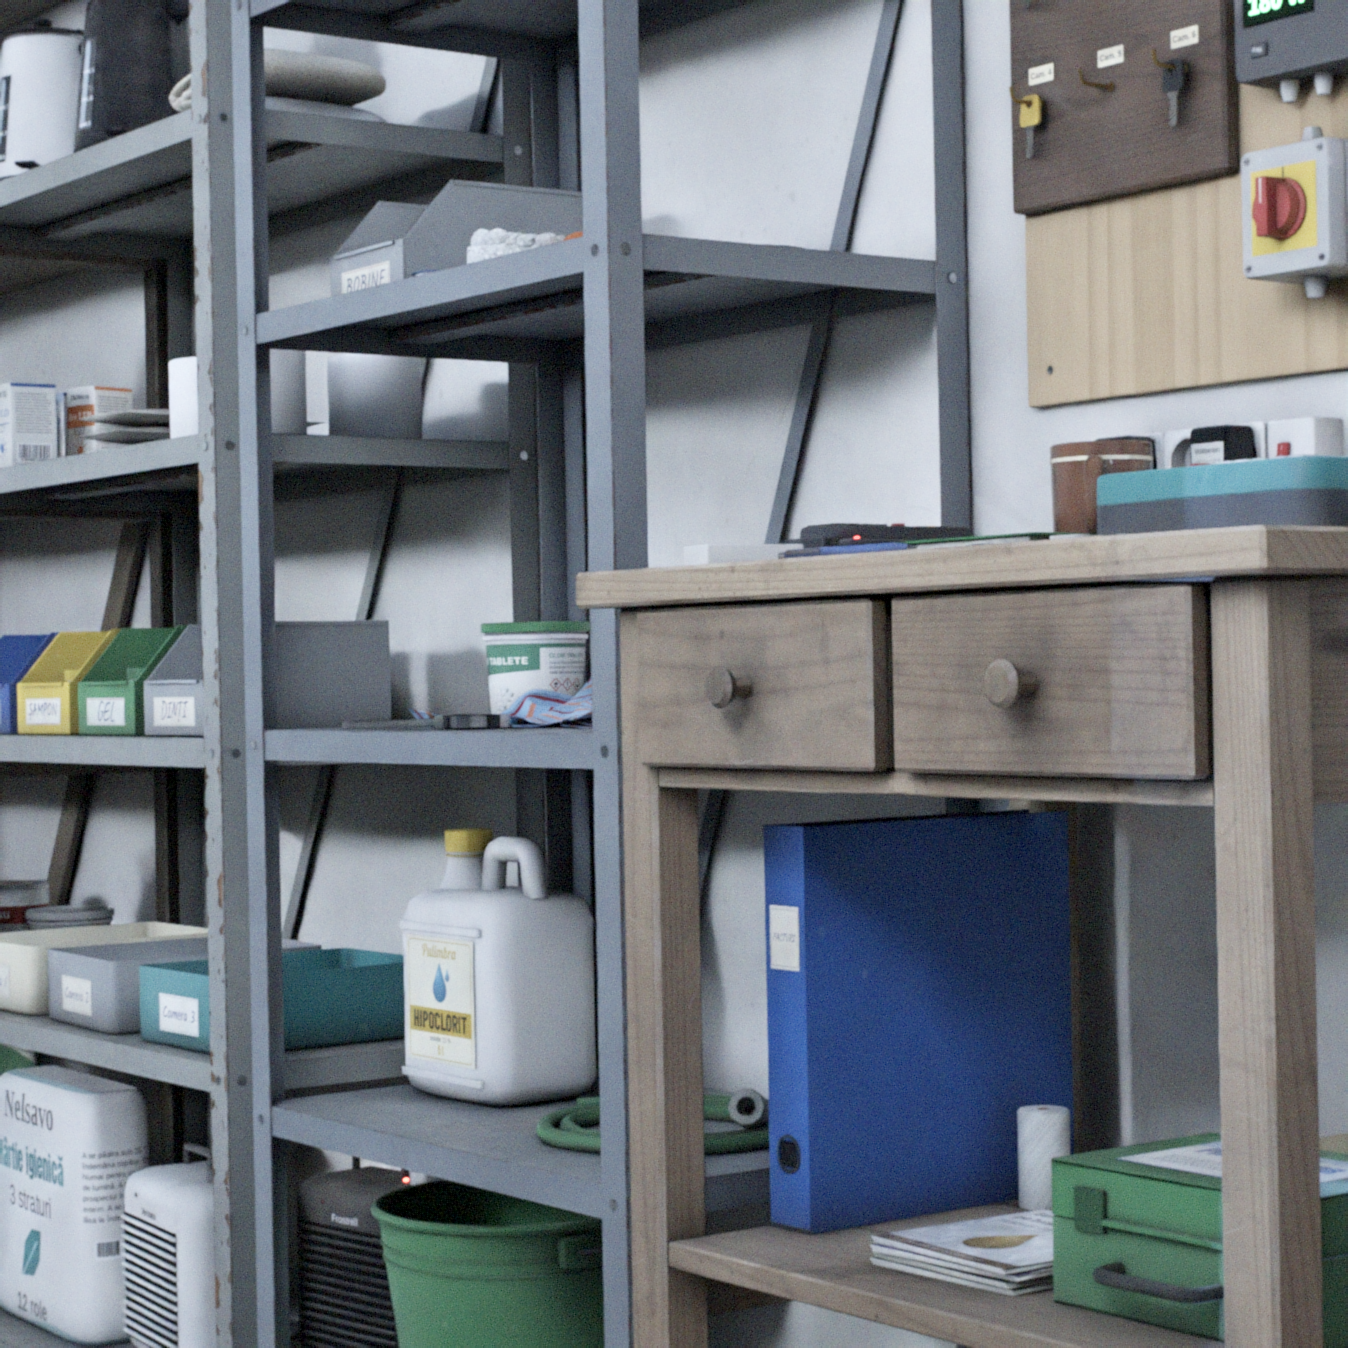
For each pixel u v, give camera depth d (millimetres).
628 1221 2372
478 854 2935
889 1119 2266
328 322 2754
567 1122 2635
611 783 2377
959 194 2601
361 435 3111
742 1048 2905
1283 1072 1702
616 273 2373
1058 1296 1962
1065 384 2493
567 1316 2762
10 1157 3554
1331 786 1741
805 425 2790
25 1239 3517
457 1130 2699
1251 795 1705
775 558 2188
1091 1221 1929
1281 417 2309
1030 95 2475
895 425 2696
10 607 4382
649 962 2208
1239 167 2325
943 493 2586
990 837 2333
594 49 2379
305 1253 3240
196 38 2961
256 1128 2897
